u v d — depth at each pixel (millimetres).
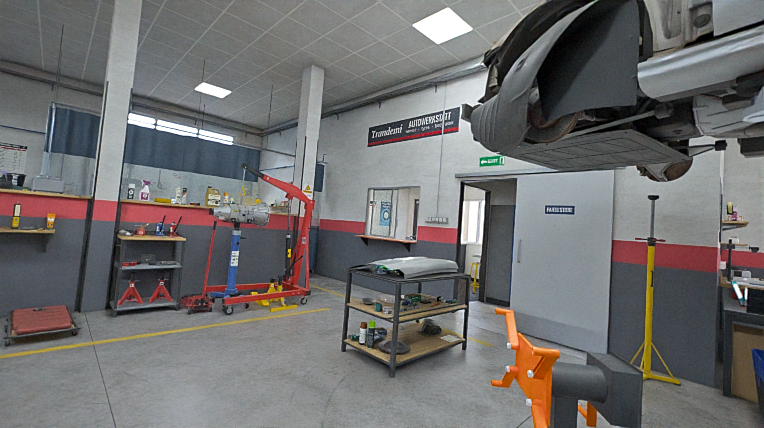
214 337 3383
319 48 5345
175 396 2268
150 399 2212
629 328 3593
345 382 2646
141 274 4290
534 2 3924
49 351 2803
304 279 5863
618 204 3761
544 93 1650
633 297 3592
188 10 4615
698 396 2914
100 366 2609
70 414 1999
